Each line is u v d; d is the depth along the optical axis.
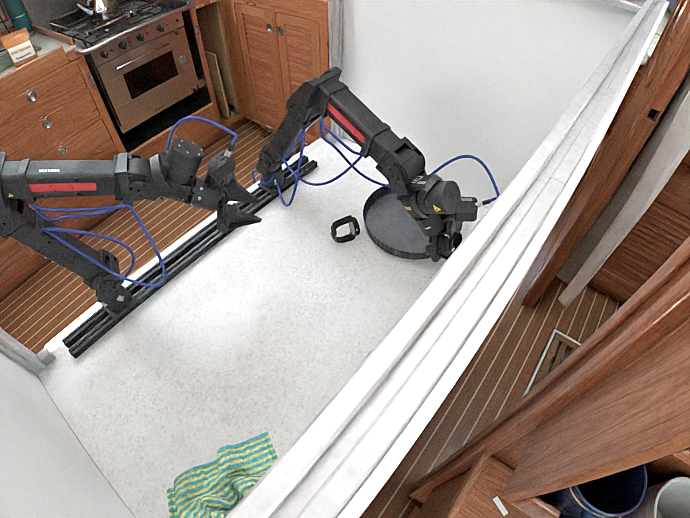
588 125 0.273
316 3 1.574
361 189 1.152
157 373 0.806
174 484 0.650
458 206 0.731
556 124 0.271
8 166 0.548
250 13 1.840
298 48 1.832
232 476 0.669
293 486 0.134
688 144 0.957
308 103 0.755
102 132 1.752
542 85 0.783
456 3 0.784
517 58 0.781
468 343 0.167
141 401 0.768
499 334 1.643
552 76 0.757
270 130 2.412
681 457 0.182
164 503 0.651
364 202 1.118
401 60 0.973
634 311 0.312
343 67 1.111
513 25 0.740
